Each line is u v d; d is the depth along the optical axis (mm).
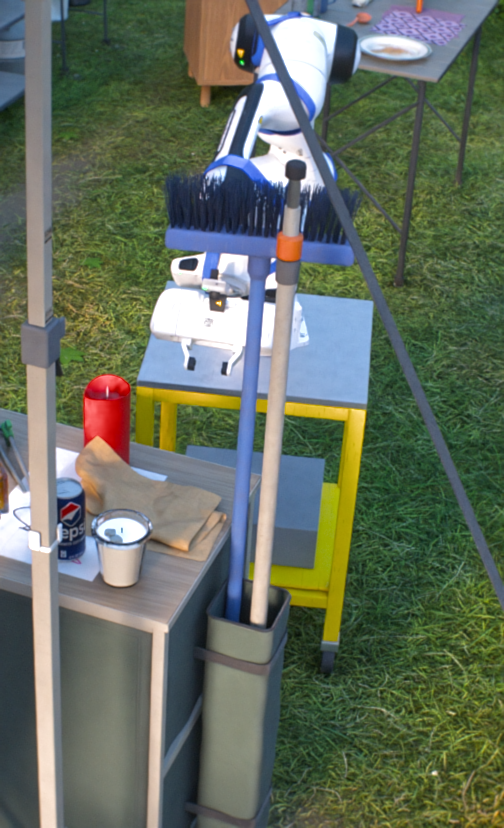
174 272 2380
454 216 5135
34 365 1730
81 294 4534
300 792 2912
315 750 3005
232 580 2423
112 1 6887
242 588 2454
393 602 3396
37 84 1552
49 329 1706
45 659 1977
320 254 2165
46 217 1640
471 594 3456
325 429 3981
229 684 2422
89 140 5517
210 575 2418
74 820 2510
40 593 1918
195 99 5881
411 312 4562
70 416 3976
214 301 2337
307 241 2166
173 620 2210
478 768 2981
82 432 2594
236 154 2288
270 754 2561
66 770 2453
